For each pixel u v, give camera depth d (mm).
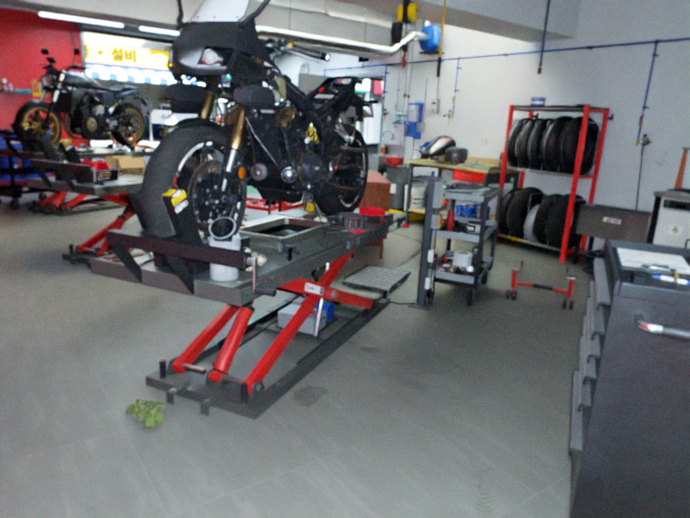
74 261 4527
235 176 2246
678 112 5009
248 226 2804
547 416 2525
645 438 1483
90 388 2546
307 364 2813
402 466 2094
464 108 7125
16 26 8383
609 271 1639
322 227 2969
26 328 3189
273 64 2226
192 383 2547
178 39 2048
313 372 2835
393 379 2807
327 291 2940
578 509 1606
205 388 2507
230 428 2284
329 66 9584
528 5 5207
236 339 2650
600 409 1517
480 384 2805
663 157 5157
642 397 1463
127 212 5143
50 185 4237
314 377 2780
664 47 5050
